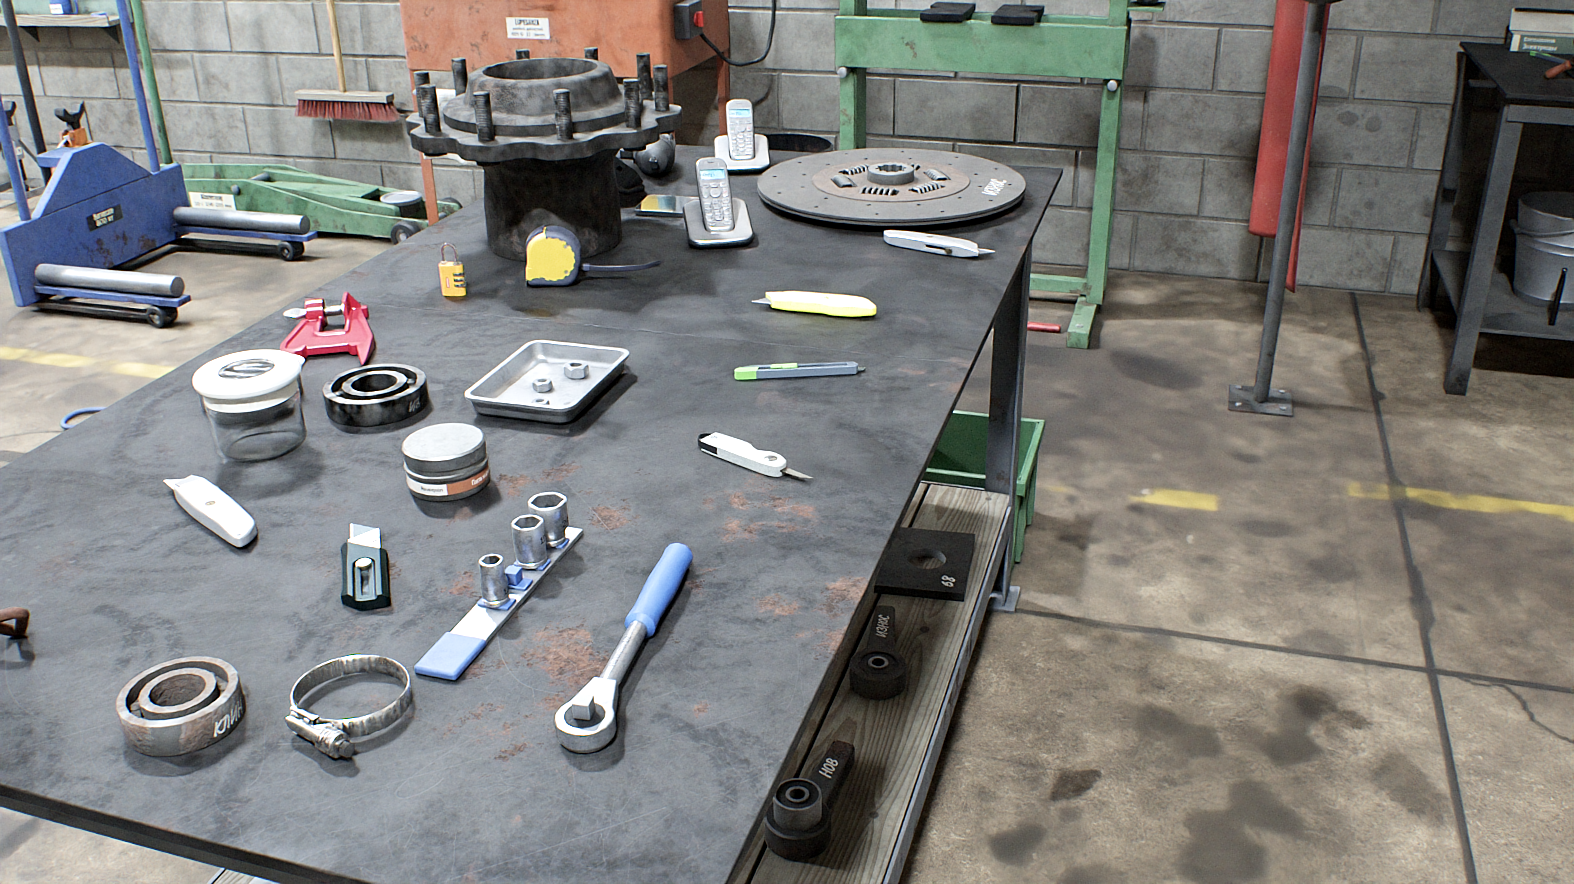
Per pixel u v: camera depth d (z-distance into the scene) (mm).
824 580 1108
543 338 1609
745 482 1267
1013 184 2108
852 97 3907
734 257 1874
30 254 4114
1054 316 4007
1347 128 3968
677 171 2304
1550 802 2057
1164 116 4115
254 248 4646
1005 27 3658
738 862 821
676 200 2101
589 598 1089
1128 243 4320
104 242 4405
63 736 932
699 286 1767
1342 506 2931
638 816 855
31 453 1348
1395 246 4075
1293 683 2356
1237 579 2670
